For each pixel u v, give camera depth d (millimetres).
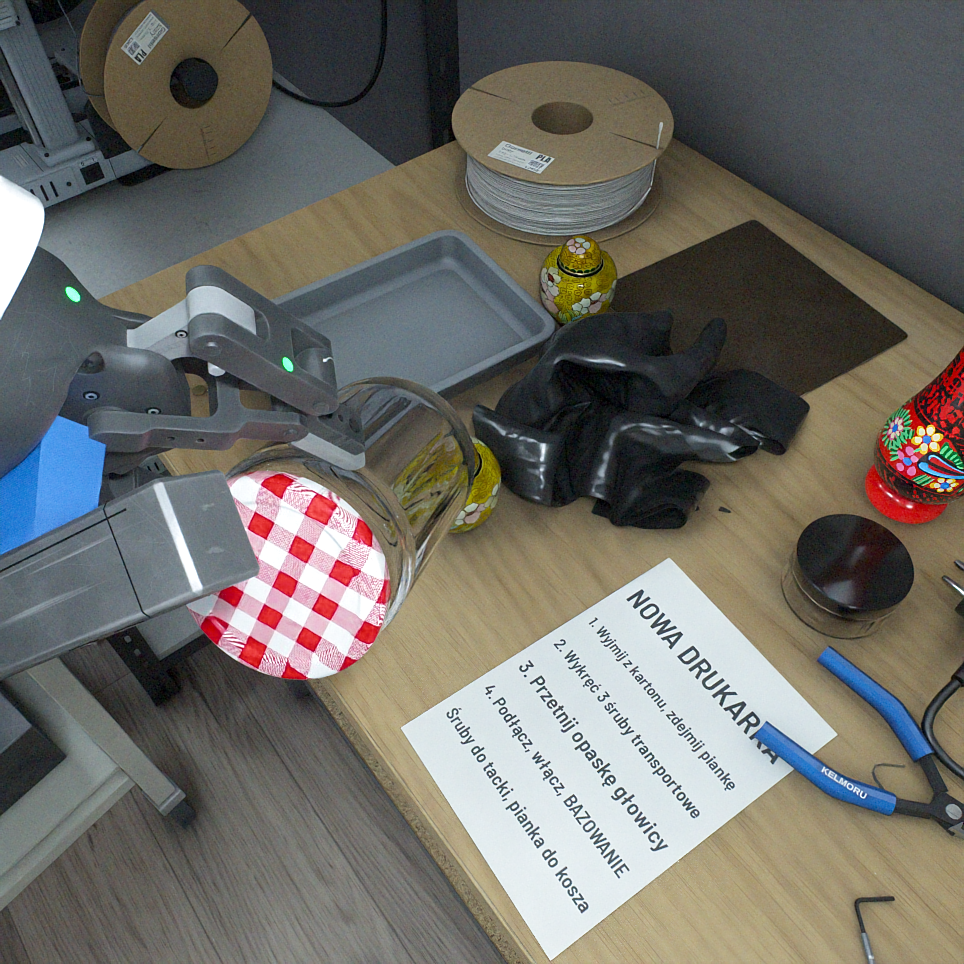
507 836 482
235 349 249
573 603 569
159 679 1283
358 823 1215
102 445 266
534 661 544
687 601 568
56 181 1044
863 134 731
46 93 992
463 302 737
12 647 233
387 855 1189
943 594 570
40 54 963
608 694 531
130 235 1047
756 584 576
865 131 728
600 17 900
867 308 732
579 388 613
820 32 716
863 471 631
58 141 1033
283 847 1197
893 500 593
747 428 640
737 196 829
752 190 834
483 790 497
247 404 676
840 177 769
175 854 1193
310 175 1117
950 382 522
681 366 579
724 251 778
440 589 576
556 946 449
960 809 479
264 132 1177
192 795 1240
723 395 653
